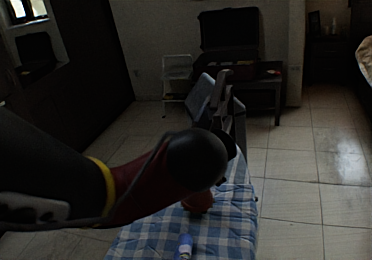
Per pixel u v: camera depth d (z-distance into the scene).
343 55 3.122
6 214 0.201
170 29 3.196
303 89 3.410
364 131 2.507
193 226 0.822
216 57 3.058
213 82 1.867
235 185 0.939
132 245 0.796
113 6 3.248
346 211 1.802
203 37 3.073
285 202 1.964
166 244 0.783
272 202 1.982
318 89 3.351
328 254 1.566
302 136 2.595
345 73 3.237
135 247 0.789
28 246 1.943
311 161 2.284
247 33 2.910
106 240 1.914
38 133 0.228
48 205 0.231
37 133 0.227
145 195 0.365
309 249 1.622
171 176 0.360
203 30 3.045
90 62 3.017
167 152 0.366
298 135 2.618
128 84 3.761
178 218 0.856
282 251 1.645
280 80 2.555
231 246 0.746
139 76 3.682
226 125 1.577
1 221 0.189
